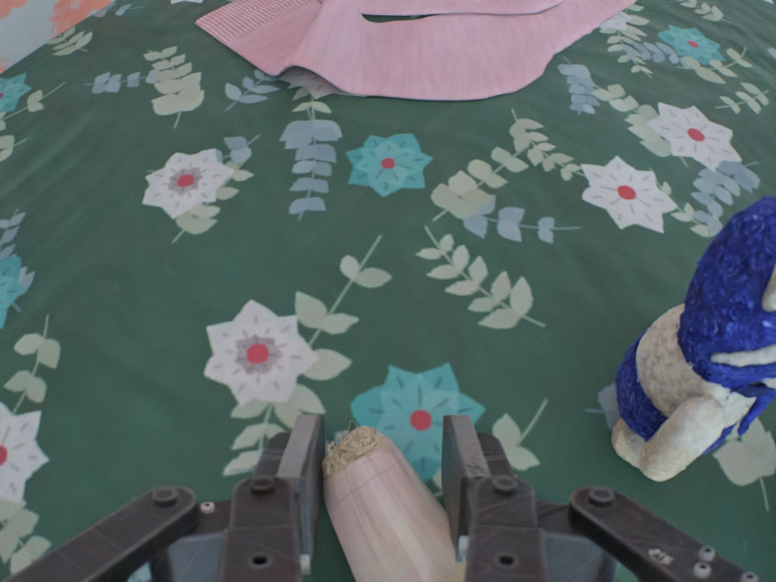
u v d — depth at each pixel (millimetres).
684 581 79
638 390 144
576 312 195
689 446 122
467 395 179
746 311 99
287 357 185
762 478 162
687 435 121
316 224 215
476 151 237
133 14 299
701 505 159
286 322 192
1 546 148
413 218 217
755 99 267
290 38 277
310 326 191
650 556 86
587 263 207
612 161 236
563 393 179
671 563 83
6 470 161
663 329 136
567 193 225
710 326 108
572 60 275
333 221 215
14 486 158
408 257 207
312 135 241
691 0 322
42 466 162
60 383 178
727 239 105
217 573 104
